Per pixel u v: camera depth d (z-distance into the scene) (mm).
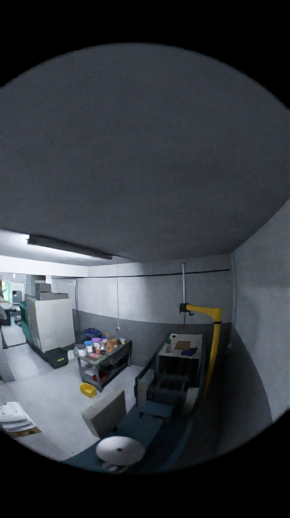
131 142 304
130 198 630
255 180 362
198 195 577
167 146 314
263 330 743
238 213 699
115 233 1148
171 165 400
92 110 178
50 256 2090
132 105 175
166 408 666
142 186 535
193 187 519
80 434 552
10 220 660
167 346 1472
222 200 587
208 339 2229
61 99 116
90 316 3765
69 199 587
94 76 72
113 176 463
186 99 136
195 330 2403
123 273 3389
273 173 266
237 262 1834
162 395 808
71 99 127
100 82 94
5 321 3853
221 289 2286
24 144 212
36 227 859
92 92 121
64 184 469
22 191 433
